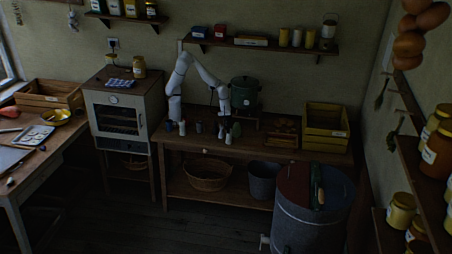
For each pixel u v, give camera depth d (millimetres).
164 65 3114
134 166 3334
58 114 3079
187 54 2463
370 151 2547
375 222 1465
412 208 1376
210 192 3220
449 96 1472
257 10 2758
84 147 3728
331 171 2279
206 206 3364
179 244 3002
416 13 917
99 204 3352
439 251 922
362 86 2928
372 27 2696
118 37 3056
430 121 1203
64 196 3180
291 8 2713
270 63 2949
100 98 2851
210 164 3359
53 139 2834
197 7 2821
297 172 2258
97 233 3080
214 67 3046
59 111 3076
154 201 3388
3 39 3231
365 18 2672
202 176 3338
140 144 3046
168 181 3635
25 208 3141
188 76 3129
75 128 2969
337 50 2693
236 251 2963
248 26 2828
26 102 3087
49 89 3329
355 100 2996
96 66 3229
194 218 3238
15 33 3200
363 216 2531
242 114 2911
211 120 3091
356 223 2711
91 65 3233
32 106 3103
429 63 1724
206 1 2787
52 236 3019
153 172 3213
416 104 1776
